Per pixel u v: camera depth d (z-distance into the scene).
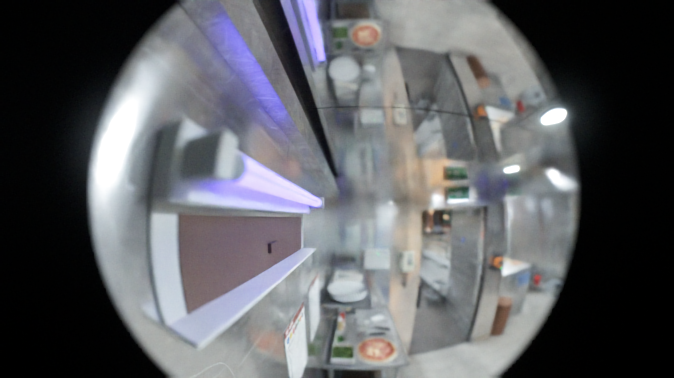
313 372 0.600
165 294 0.097
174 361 0.078
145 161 0.094
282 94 0.296
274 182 0.211
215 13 0.101
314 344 0.681
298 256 0.452
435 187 1.842
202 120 0.161
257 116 0.294
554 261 1.914
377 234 1.844
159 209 0.107
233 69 0.198
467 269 2.109
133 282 0.071
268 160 0.353
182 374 0.077
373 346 1.030
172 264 0.114
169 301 0.099
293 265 0.363
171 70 0.100
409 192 1.866
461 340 1.624
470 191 1.788
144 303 0.075
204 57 0.138
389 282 1.762
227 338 0.168
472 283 1.873
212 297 0.156
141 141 0.088
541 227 2.376
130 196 0.080
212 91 0.169
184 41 0.101
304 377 0.459
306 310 0.599
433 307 2.827
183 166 0.107
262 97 0.279
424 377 1.171
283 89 0.298
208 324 0.112
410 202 1.852
